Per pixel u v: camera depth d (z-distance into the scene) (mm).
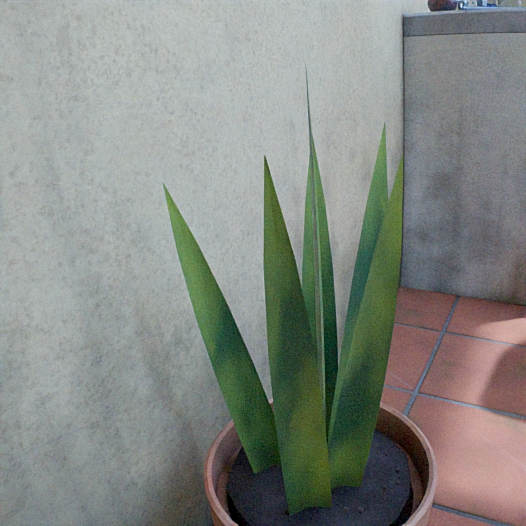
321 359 462
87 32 411
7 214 373
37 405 420
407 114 1340
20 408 403
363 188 1117
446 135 1302
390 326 400
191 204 583
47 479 435
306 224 523
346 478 508
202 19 547
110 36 435
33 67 370
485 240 1345
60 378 441
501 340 1180
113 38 439
